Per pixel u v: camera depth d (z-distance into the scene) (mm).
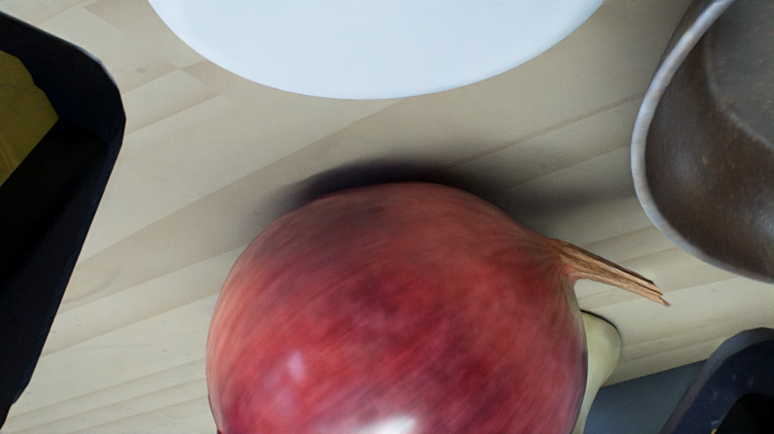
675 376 426
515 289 259
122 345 366
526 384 256
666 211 259
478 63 193
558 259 278
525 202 309
